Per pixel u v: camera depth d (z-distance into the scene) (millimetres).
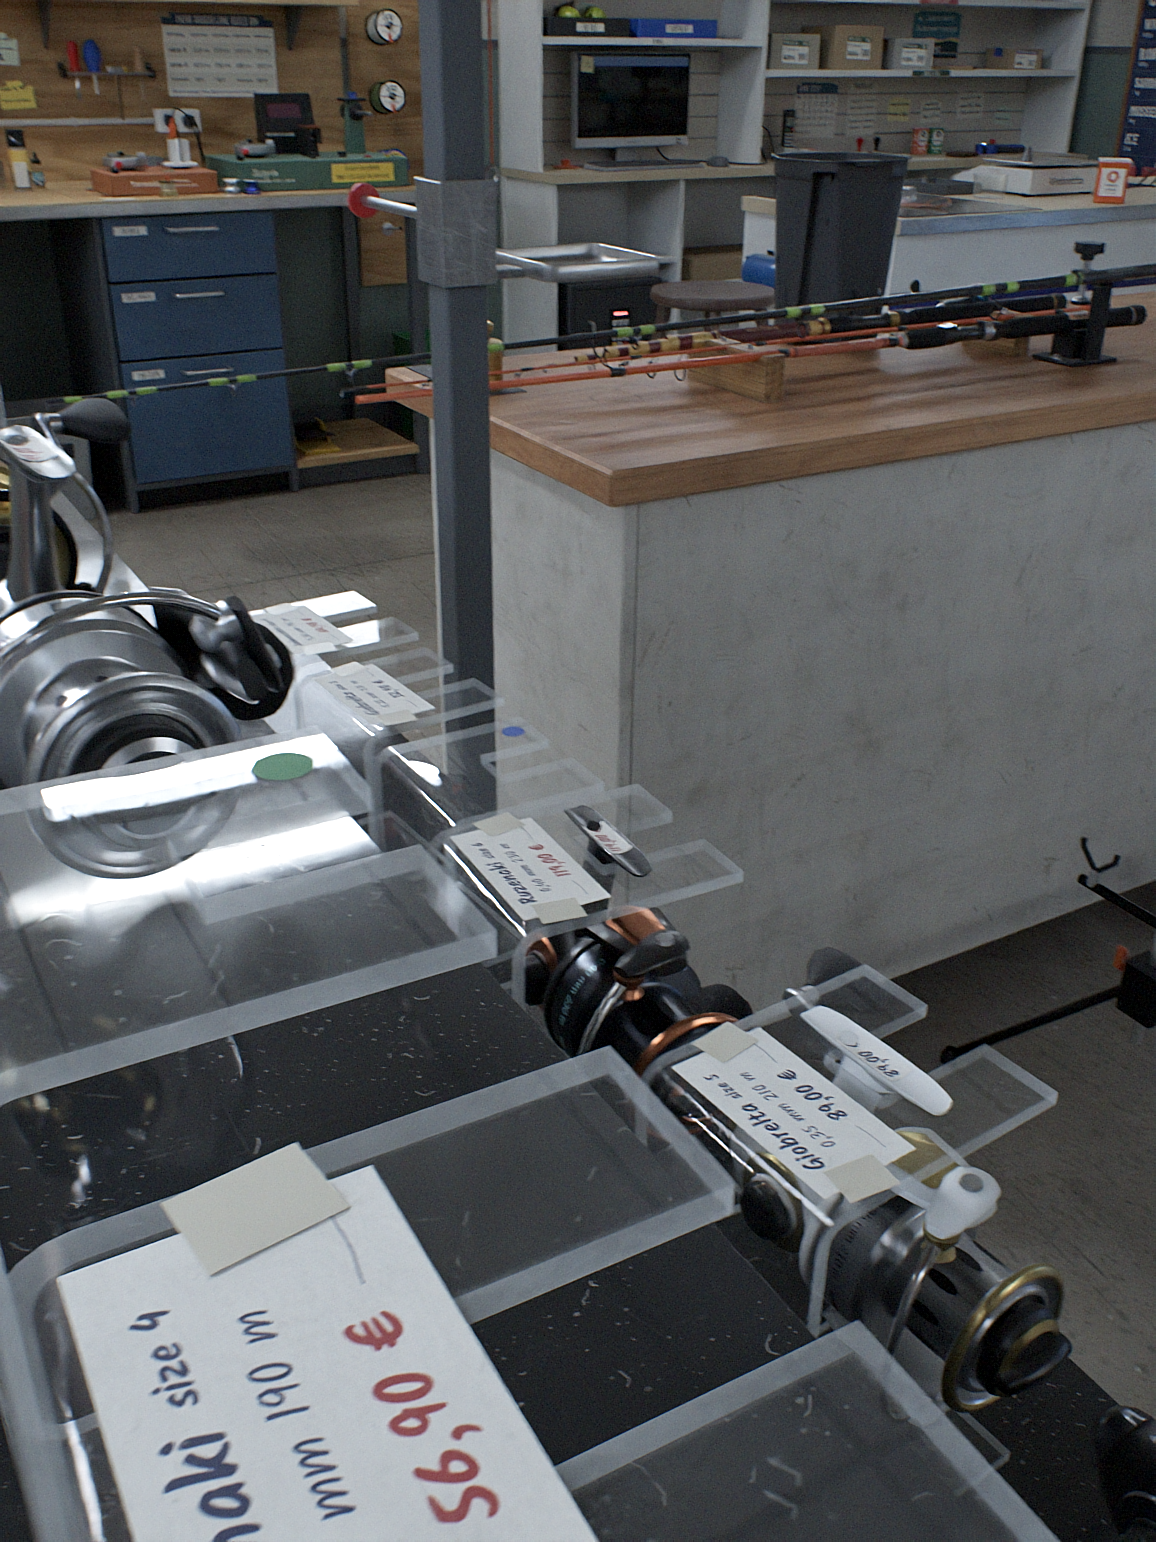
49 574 422
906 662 1857
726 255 5440
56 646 393
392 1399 147
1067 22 5951
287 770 274
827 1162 425
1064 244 3838
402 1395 147
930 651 1872
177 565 3941
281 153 4412
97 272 4063
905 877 2037
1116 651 2073
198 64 4518
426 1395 147
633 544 1561
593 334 1479
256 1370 150
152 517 4335
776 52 5284
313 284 5003
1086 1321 1627
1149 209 3909
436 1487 138
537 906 549
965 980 2220
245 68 4592
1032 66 5920
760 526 1641
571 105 5089
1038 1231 1750
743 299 3533
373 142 4888
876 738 1887
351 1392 148
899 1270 457
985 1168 1847
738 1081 457
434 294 1253
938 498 1767
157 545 4095
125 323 4109
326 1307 158
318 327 5073
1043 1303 450
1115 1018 2136
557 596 1716
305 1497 137
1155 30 5708
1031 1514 137
